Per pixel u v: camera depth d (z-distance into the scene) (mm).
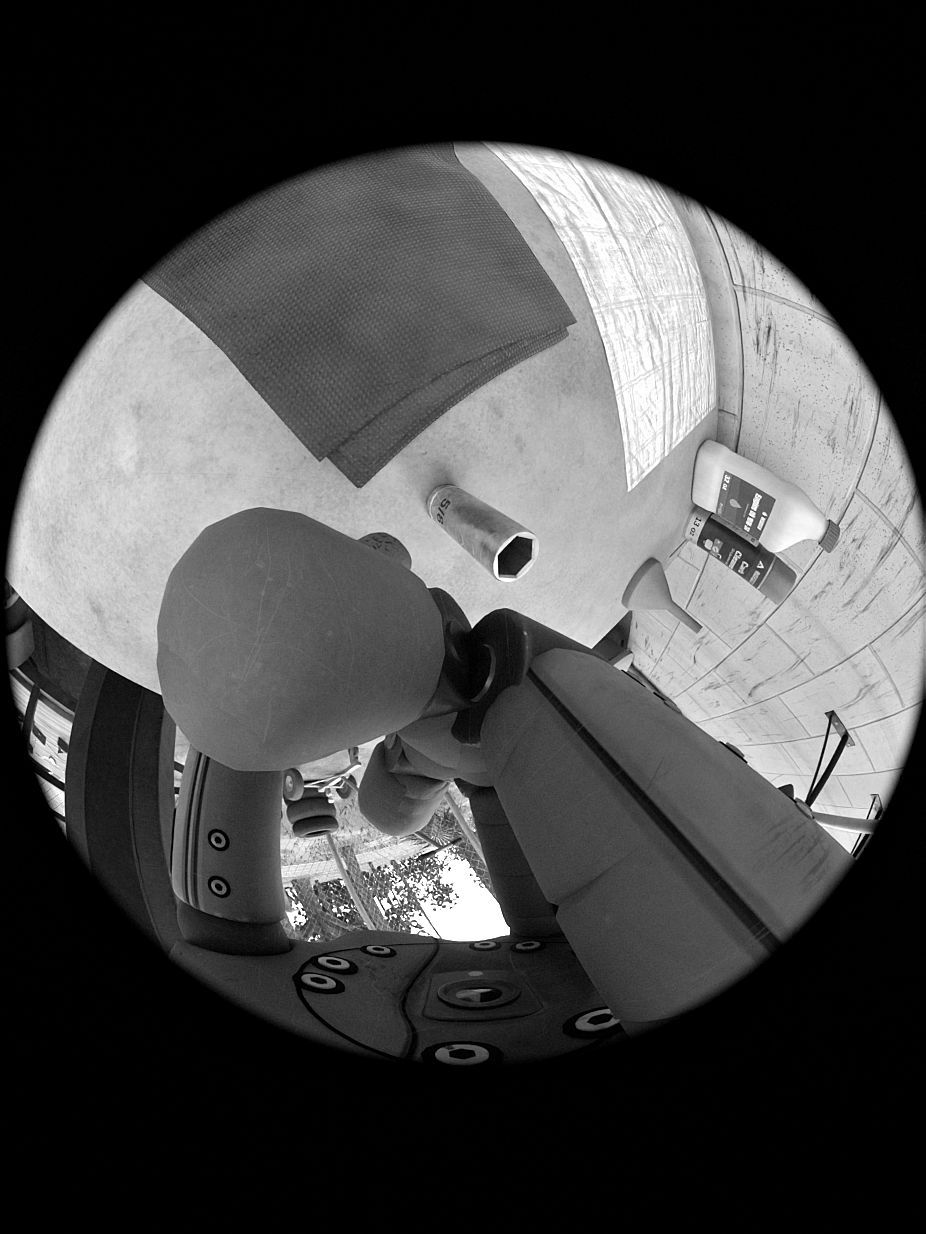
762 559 246
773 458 184
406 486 122
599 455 170
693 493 293
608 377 128
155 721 240
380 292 54
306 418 76
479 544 99
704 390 176
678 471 245
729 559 298
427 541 148
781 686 377
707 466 238
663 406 166
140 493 50
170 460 54
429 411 98
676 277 66
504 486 150
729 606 472
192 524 75
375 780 52
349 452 94
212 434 61
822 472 112
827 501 125
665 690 1234
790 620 294
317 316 51
